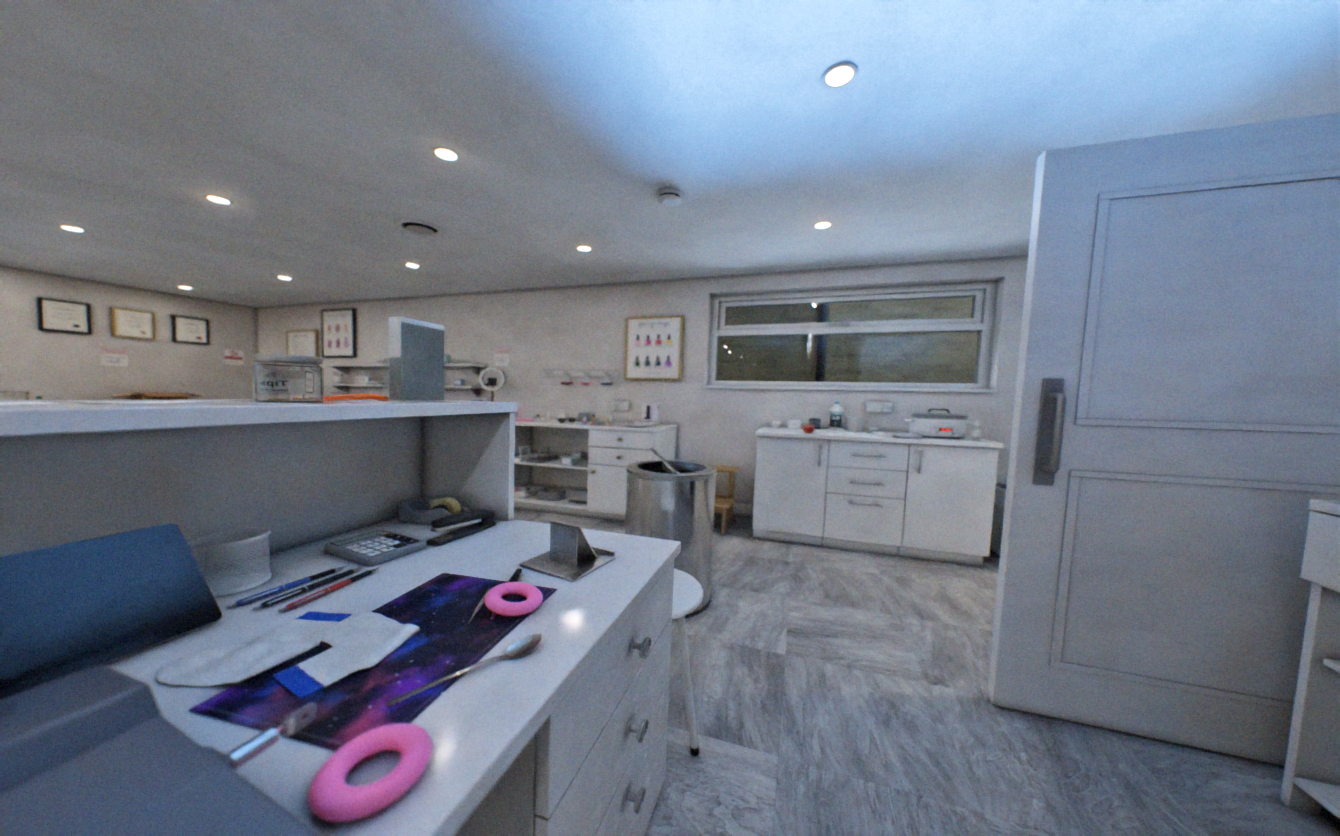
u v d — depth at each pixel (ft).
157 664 1.418
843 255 8.148
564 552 2.298
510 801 1.461
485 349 11.916
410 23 3.197
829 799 2.924
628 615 1.912
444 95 3.969
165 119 4.422
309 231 7.513
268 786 0.995
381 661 1.454
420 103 4.088
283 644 1.501
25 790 0.782
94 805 0.781
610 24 3.167
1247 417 3.219
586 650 1.549
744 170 5.168
